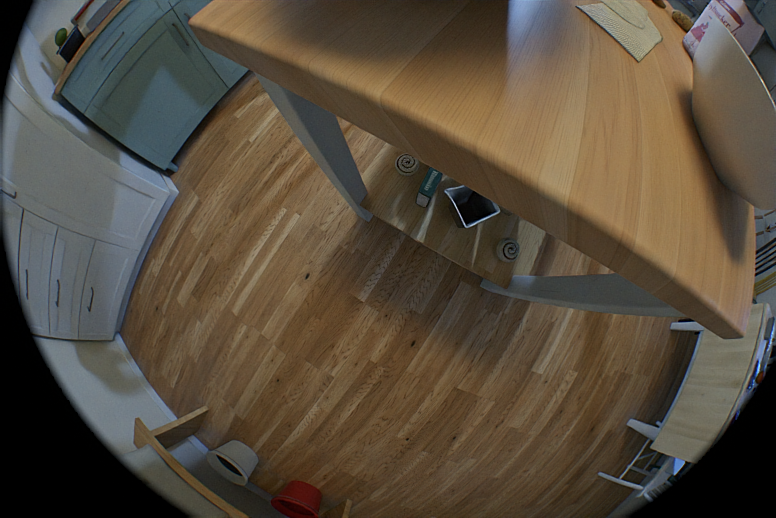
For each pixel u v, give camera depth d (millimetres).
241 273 826
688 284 64
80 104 306
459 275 872
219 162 1025
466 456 522
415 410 640
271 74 137
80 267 308
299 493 297
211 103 1022
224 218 915
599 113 103
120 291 555
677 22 237
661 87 123
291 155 1052
